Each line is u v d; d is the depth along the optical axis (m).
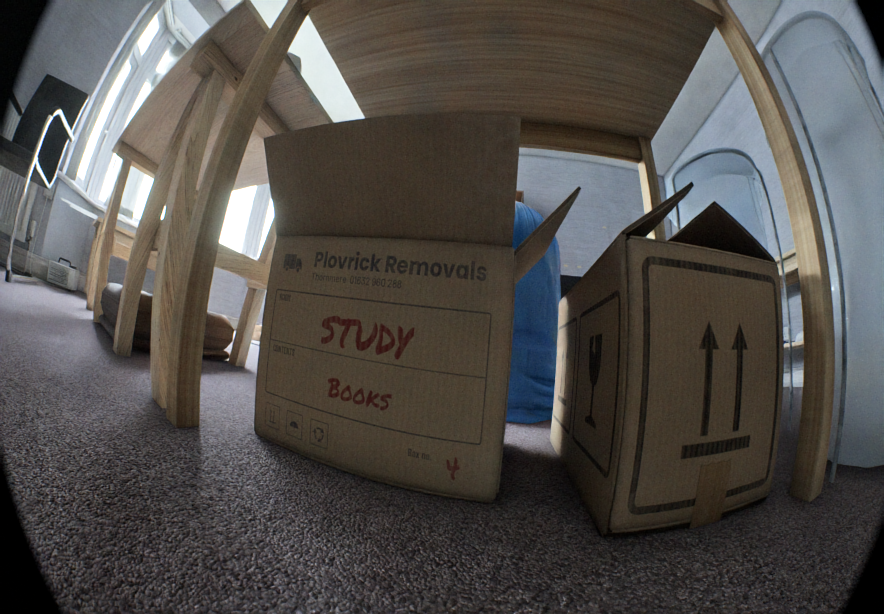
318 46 2.067
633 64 0.439
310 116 0.625
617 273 0.242
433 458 0.280
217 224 0.287
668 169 2.923
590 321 0.326
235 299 2.607
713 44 1.215
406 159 0.286
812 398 0.115
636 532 0.182
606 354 0.260
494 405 0.283
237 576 0.094
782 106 0.151
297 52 2.090
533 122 0.696
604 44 0.423
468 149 0.272
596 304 0.306
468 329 0.299
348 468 0.288
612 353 0.243
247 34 0.359
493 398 0.285
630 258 0.223
